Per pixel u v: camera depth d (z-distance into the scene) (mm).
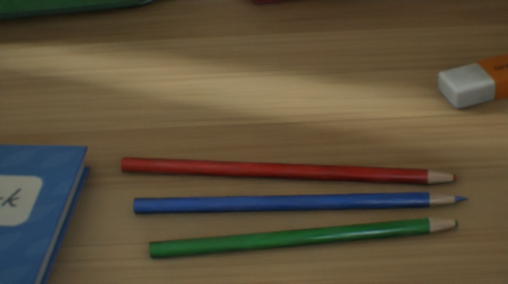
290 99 597
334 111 586
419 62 620
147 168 548
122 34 663
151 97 606
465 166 542
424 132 567
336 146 561
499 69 588
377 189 532
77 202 536
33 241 491
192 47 646
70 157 541
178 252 497
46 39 664
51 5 674
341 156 554
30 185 525
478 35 641
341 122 578
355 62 624
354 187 534
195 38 654
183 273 491
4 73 636
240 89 608
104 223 522
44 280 489
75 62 641
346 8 674
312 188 535
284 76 616
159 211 524
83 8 677
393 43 638
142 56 642
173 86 614
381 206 517
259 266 492
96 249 507
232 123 582
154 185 543
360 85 605
